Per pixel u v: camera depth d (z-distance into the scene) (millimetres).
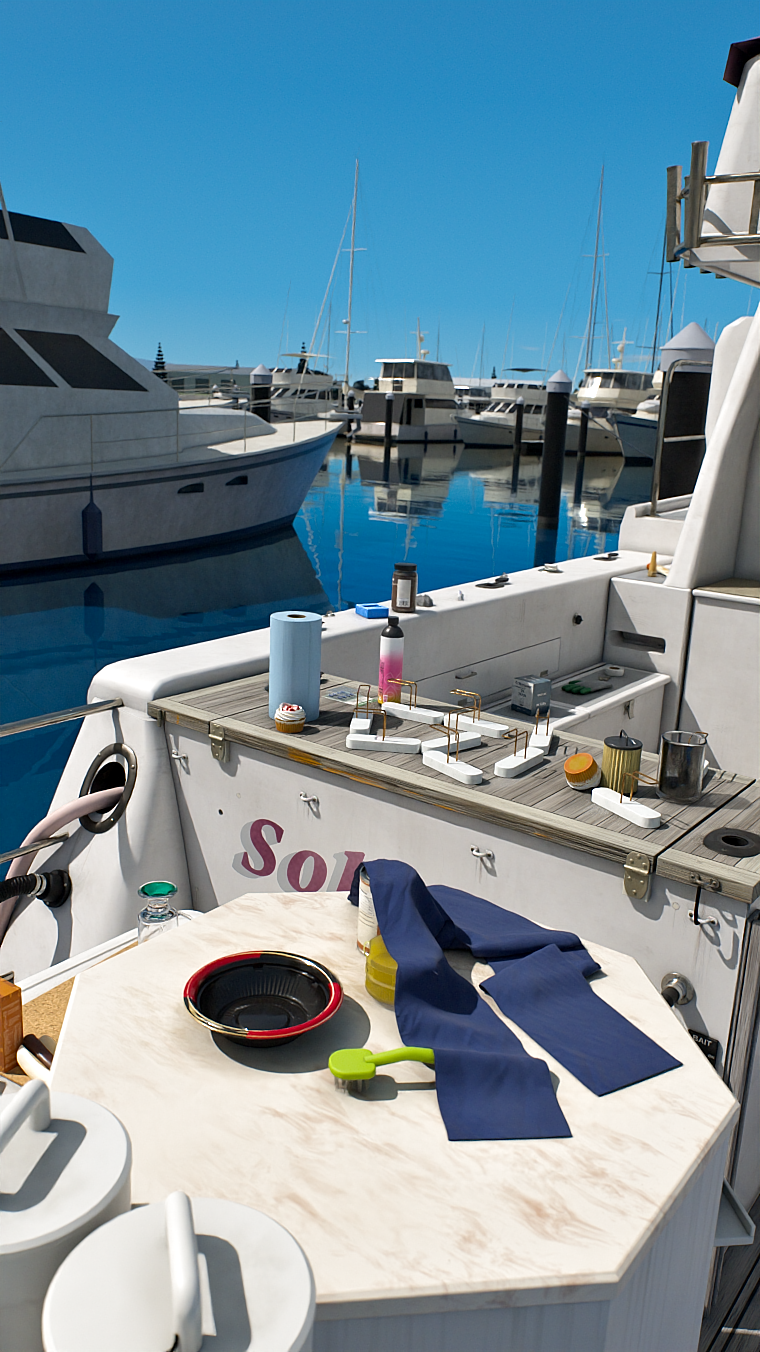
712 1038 1687
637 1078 1176
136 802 2351
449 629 3469
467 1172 1024
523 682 3624
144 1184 989
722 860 1676
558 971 1364
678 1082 1177
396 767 2035
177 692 2478
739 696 4153
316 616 2288
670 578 4239
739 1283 1885
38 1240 776
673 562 4251
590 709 3740
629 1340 993
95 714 2509
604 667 4368
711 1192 1143
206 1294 733
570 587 4116
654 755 2178
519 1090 1140
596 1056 1213
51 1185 827
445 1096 1124
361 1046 1217
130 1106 1096
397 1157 1040
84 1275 745
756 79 3249
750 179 3190
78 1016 1250
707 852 1703
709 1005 1683
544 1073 1159
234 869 2327
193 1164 1018
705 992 1684
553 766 2083
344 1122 1087
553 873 1821
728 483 4292
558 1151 1059
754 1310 1829
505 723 2352
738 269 3596
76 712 2373
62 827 2445
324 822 2135
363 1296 880
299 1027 1171
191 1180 997
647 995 1351
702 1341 1763
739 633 4110
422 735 2240
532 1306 912
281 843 2222
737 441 4267
